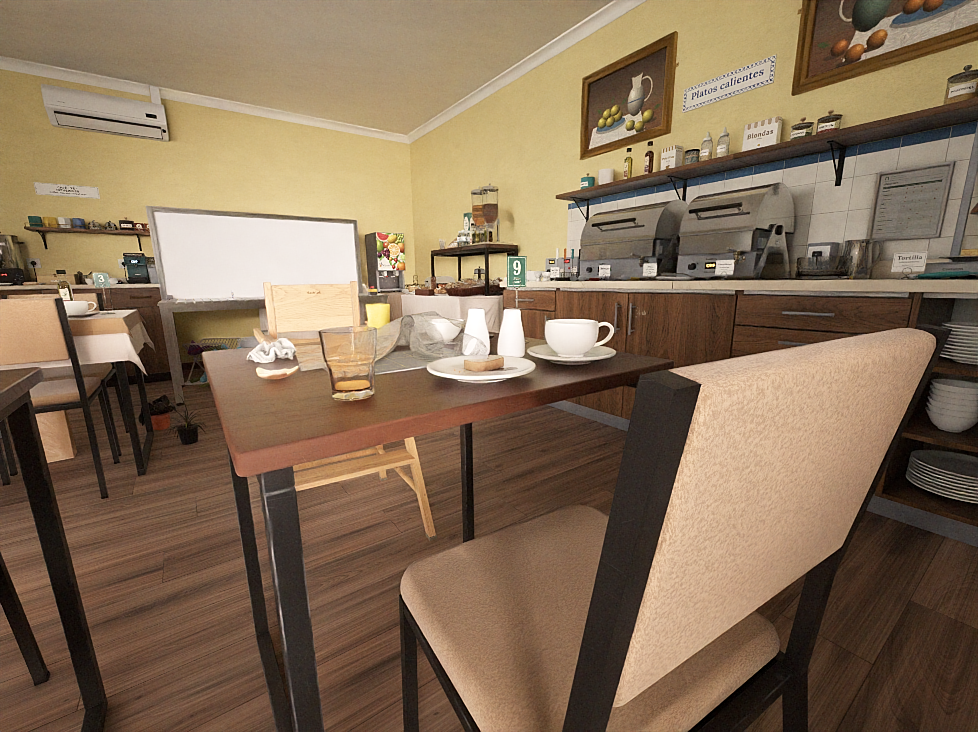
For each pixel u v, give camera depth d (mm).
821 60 2026
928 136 1778
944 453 1616
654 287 2137
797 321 1681
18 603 910
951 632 1077
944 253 1787
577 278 2642
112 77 3745
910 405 406
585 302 2554
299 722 474
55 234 3752
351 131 5023
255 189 4569
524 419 2762
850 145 1975
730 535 282
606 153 3081
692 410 206
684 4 2506
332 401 533
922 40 1746
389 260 5163
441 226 5087
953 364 1414
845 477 372
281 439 407
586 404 2657
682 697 451
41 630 1120
